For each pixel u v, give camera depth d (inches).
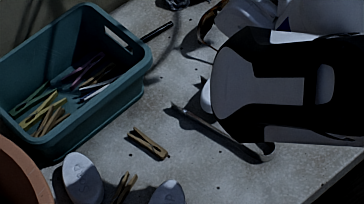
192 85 45.21
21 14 44.65
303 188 40.40
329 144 23.93
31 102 44.80
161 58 46.69
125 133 43.53
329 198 60.48
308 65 17.84
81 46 46.54
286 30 27.36
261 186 40.69
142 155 42.53
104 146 43.11
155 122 43.82
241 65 22.14
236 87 22.22
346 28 23.92
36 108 44.98
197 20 48.34
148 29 48.23
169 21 48.49
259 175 41.11
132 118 44.13
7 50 45.83
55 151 41.40
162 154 42.00
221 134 42.31
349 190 60.75
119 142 43.19
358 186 60.90
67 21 44.56
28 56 43.79
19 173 37.19
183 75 45.73
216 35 47.43
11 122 39.88
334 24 24.23
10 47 45.84
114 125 43.94
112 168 42.18
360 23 23.00
